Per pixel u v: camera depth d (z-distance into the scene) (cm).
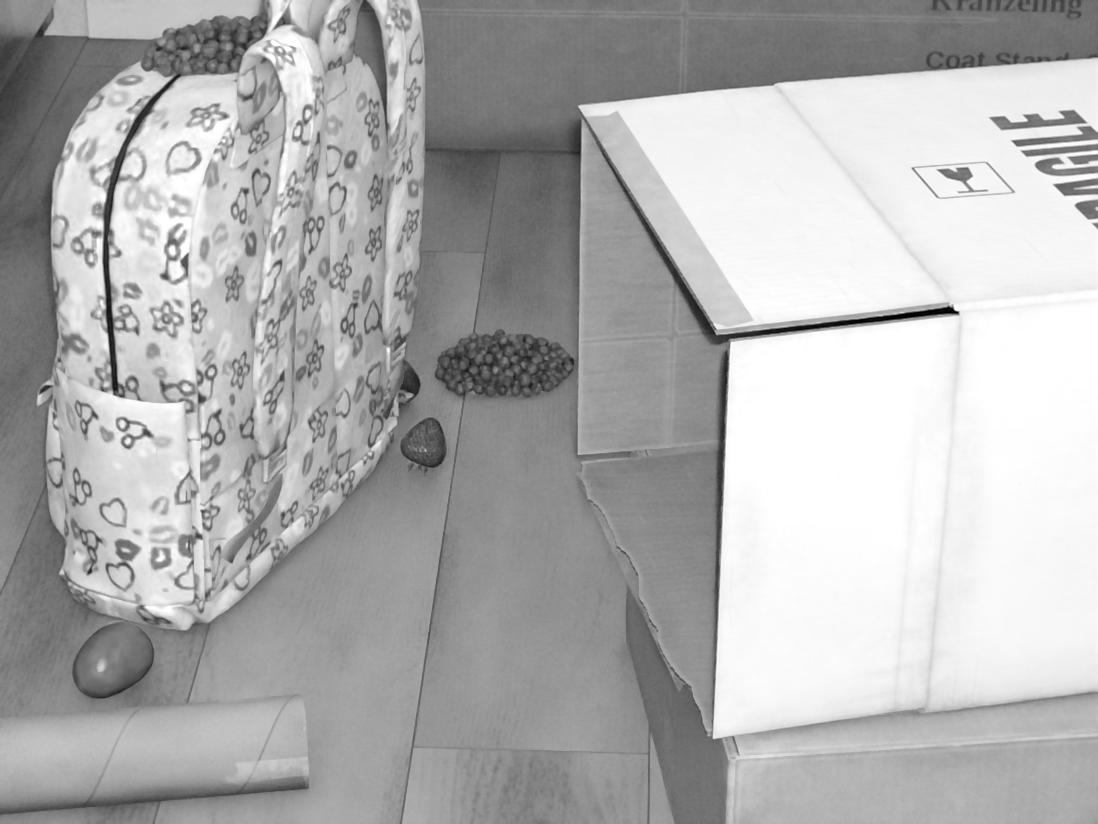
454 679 211.0
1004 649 171.0
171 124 203.5
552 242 283.6
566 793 197.9
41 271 276.5
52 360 258.9
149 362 206.6
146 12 334.2
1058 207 170.8
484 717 206.4
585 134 188.3
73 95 319.7
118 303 206.1
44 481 238.2
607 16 296.9
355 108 220.1
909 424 161.1
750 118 183.6
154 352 205.9
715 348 198.6
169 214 201.1
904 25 296.4
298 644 215.3
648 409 199.8
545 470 240.5
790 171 175.6
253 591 222.2
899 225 168.0
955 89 188.4
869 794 170.5
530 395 253.1
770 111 184.7
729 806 169.9
